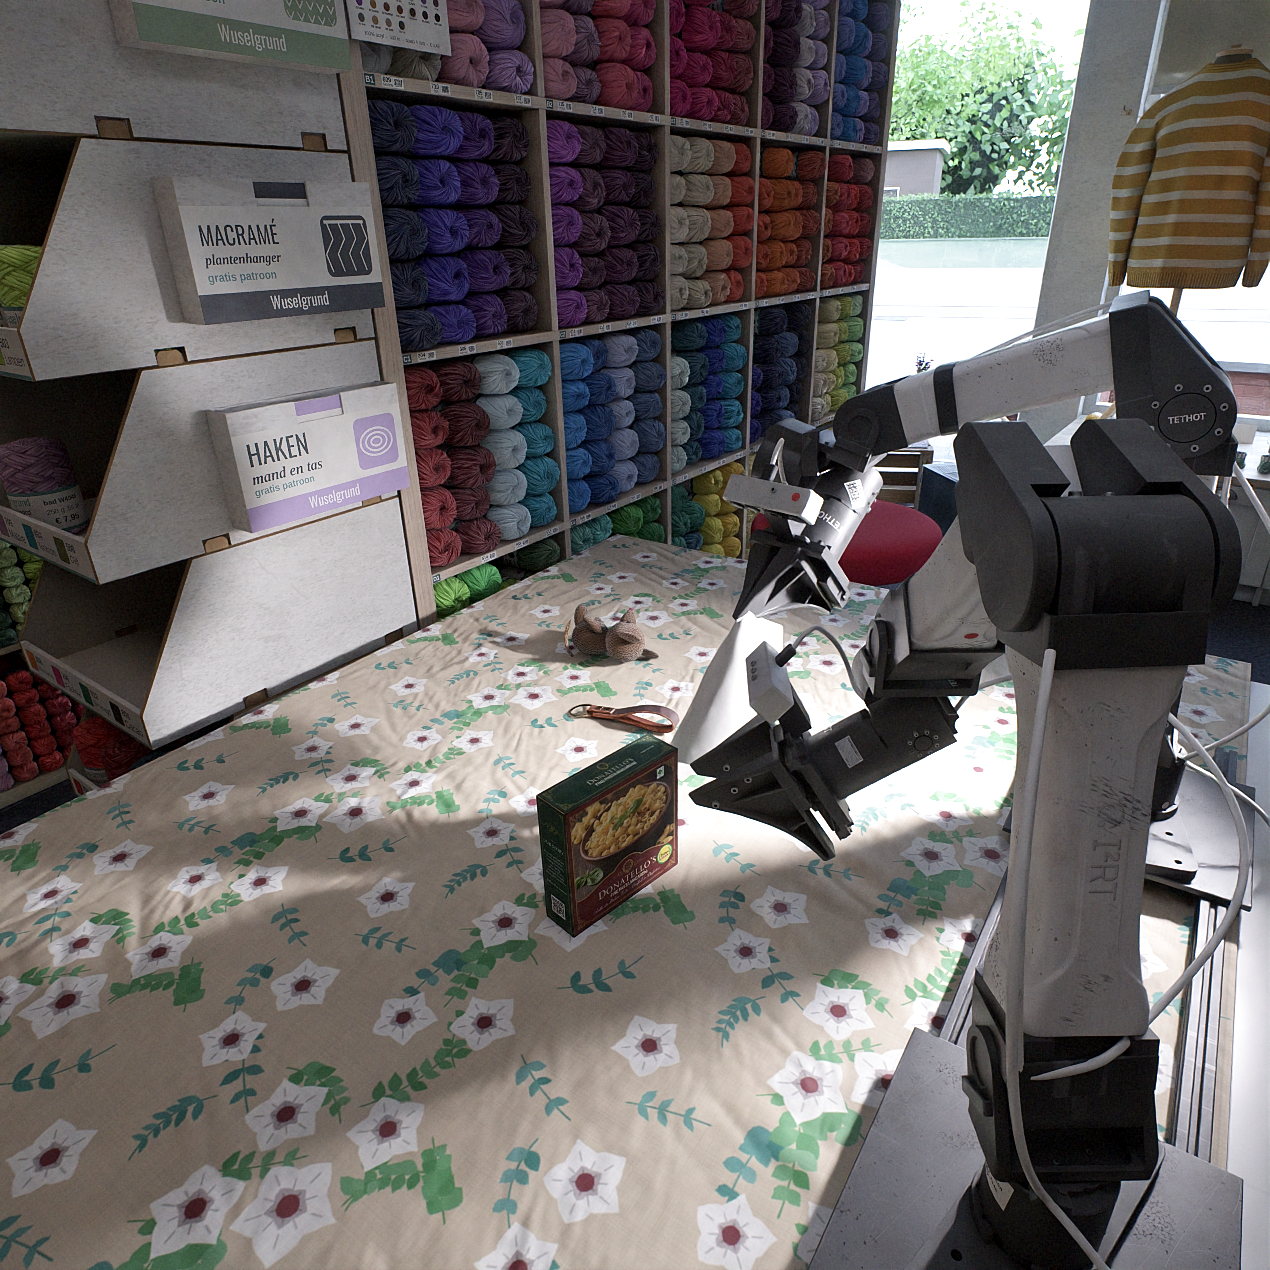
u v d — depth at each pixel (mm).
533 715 1046
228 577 1115
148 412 985
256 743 1001
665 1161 544
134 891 778
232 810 885
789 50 1856
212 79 954
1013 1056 343
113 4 855
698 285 1805
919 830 835
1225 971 672
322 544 1217
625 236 1577
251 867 804
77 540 981
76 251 891
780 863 795
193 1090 595
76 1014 656
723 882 774
